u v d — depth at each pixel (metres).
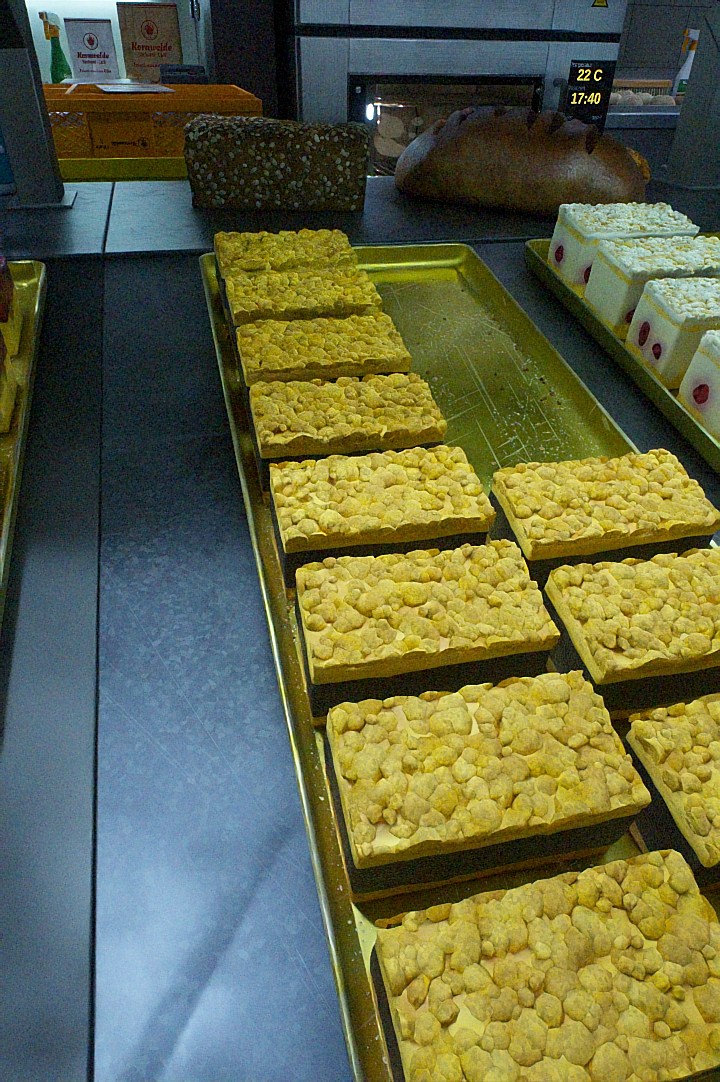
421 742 0.240
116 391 0.458
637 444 0.451
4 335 0.460
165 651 0.318
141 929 0.238
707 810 0.230
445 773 0.232
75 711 0.294
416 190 0.801
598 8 1.931
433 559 0.302
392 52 1.822
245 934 0.239
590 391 0.492
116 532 0.368
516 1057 0.179
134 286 0.561
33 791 0.269
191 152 0.713
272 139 0.707
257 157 0.715
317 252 0.511
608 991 0.191
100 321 0.520
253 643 0.324
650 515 0.329
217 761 0.282
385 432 0.364
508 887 0.250
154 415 0.442
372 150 1.976
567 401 0.469
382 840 0.219
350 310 0.462
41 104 0.703
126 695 0.301
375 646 0.269
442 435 0.374
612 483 0.343
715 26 0.829
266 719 0.297
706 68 0.851
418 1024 0.183
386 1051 0.210
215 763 0.281
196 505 0.387
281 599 0.336
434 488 0.333
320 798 0.268
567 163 0.700
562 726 0.247
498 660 0.281
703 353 0.439
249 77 1.925
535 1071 0.178
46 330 0.506
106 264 0.586
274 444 0.354
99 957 0.231
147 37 2.086
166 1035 0.218
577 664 0.286
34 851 0.254
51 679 0.304
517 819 0.222
